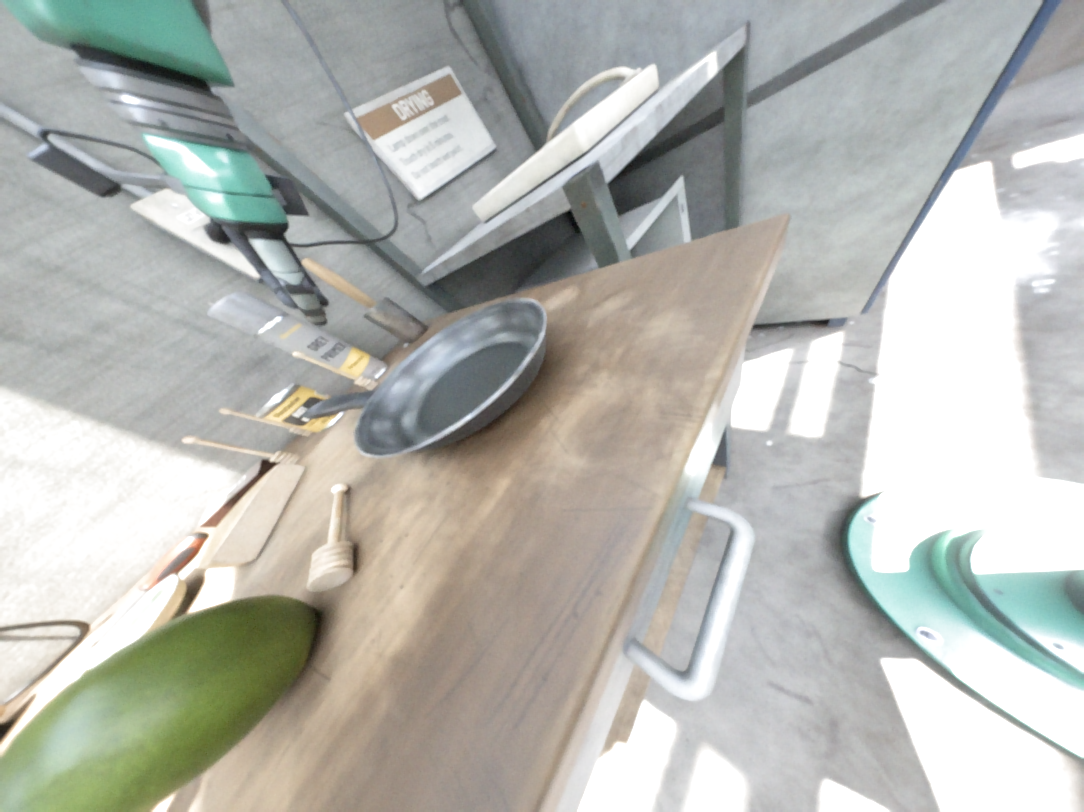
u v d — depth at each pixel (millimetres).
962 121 446
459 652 92
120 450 340
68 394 306
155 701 83
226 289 372
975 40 382
